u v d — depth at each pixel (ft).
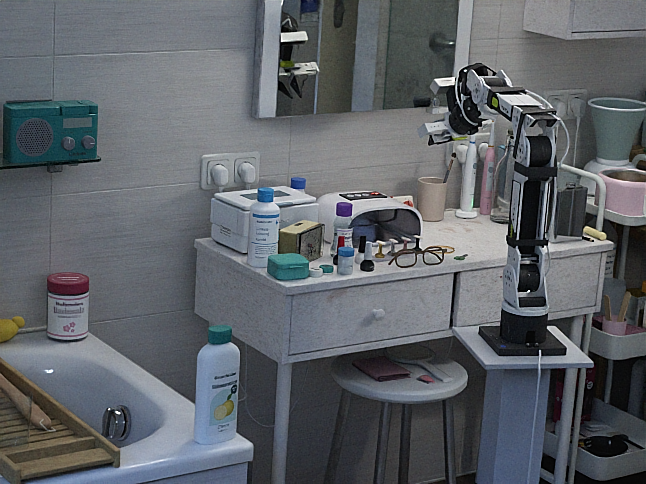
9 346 11.073
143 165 11.594
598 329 13.441
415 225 12.107
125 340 11.888
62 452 9.270
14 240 11.173
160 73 11.479
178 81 11.578
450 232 12.457
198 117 11.748
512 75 13.327
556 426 13.580
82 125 10.831
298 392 12.923
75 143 10.841
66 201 11.322
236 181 12.030
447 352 13.715
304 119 12.276
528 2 13.151
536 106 10.542
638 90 14.189
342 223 11.759
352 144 12.590
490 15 13.033
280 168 12.268
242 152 12.015
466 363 13.871
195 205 11.927
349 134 12.549
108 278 11.672
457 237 12.325
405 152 12.905
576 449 13.277
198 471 9.529
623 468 13.243
